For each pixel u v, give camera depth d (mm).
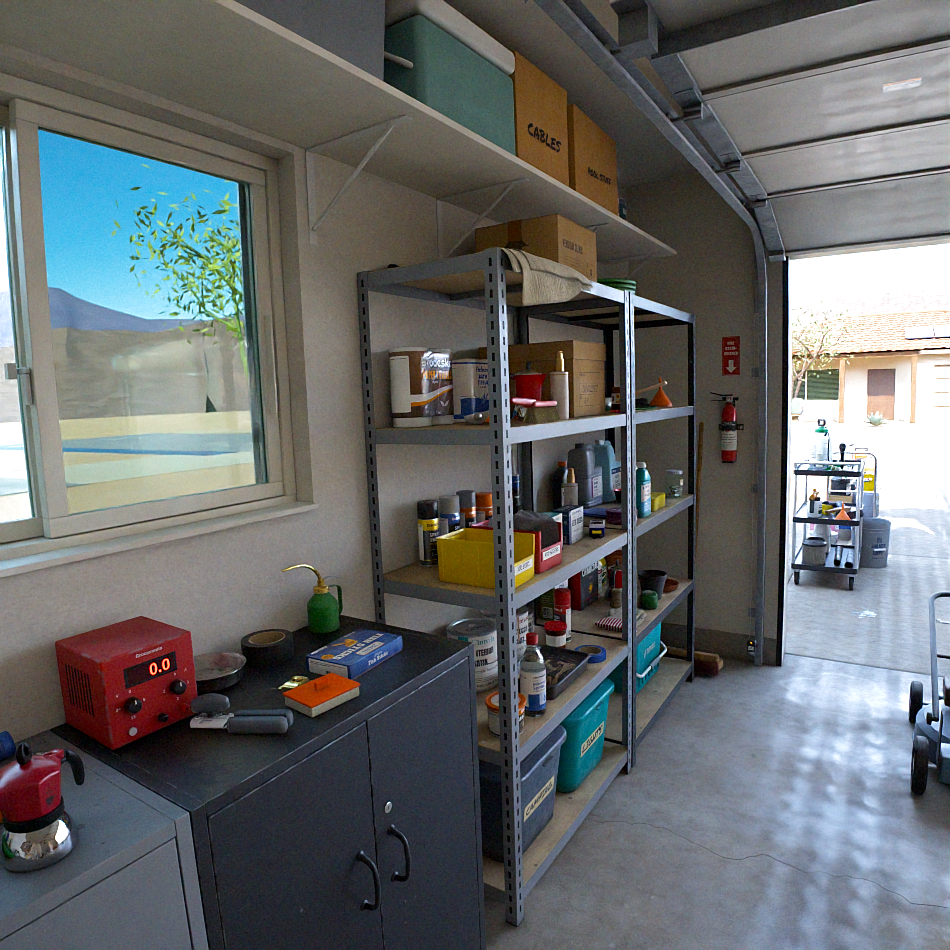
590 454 2865
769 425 3291
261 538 1562
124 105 1275
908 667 3280
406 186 1962
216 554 1457
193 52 1132
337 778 1161
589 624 2662
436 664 1414
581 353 2132
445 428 1713
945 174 2300
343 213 1753
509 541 1648
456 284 1981
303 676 1371
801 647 3625
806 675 3266
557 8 1193
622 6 1340
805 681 3199
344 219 1757
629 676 2452
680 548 3617
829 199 2588
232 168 1531
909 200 2505
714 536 3507
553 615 2712
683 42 1433
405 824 1332
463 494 2158
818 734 2695
